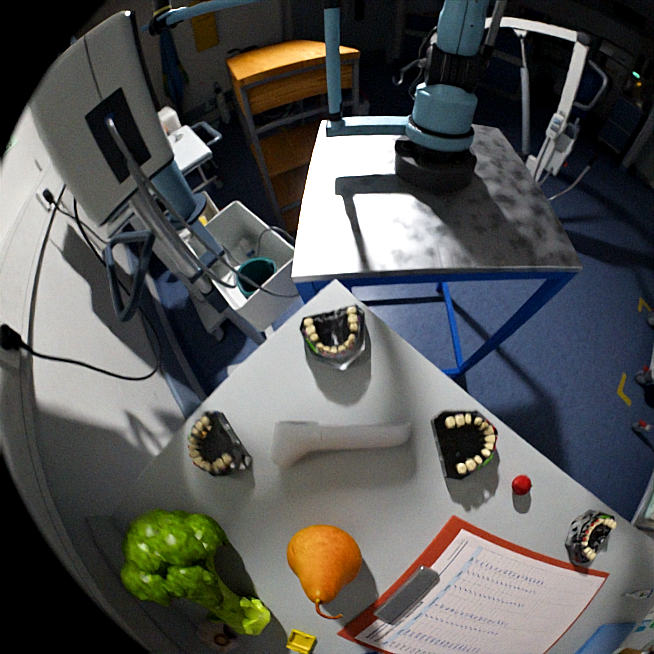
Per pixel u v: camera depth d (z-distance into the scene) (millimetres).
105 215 160
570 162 2311
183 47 1121
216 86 1794
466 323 1328
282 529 202
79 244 439
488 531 216
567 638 102
